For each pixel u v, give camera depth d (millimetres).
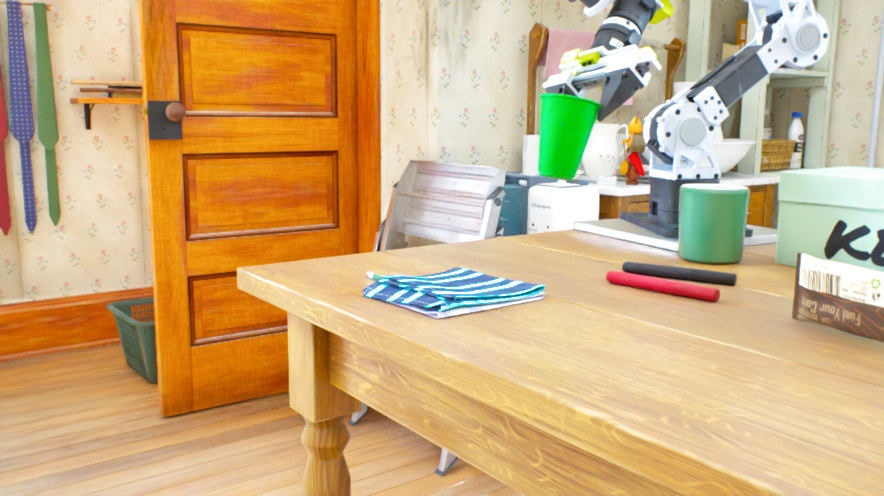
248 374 2503
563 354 591
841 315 647
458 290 759
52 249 2995
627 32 1072
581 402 492
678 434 444
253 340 2496
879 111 2743
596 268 926
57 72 2922
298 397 909
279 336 2547
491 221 2012
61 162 2972
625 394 507
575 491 582
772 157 2777
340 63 2534
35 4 2794
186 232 2327
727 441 435
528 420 520
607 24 1083
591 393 508
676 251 1044
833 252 908
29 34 2849
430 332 647
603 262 964
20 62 2787
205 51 2288
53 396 2555
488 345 612
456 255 1003
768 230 1160
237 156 2386
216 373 2440
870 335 625
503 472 649
